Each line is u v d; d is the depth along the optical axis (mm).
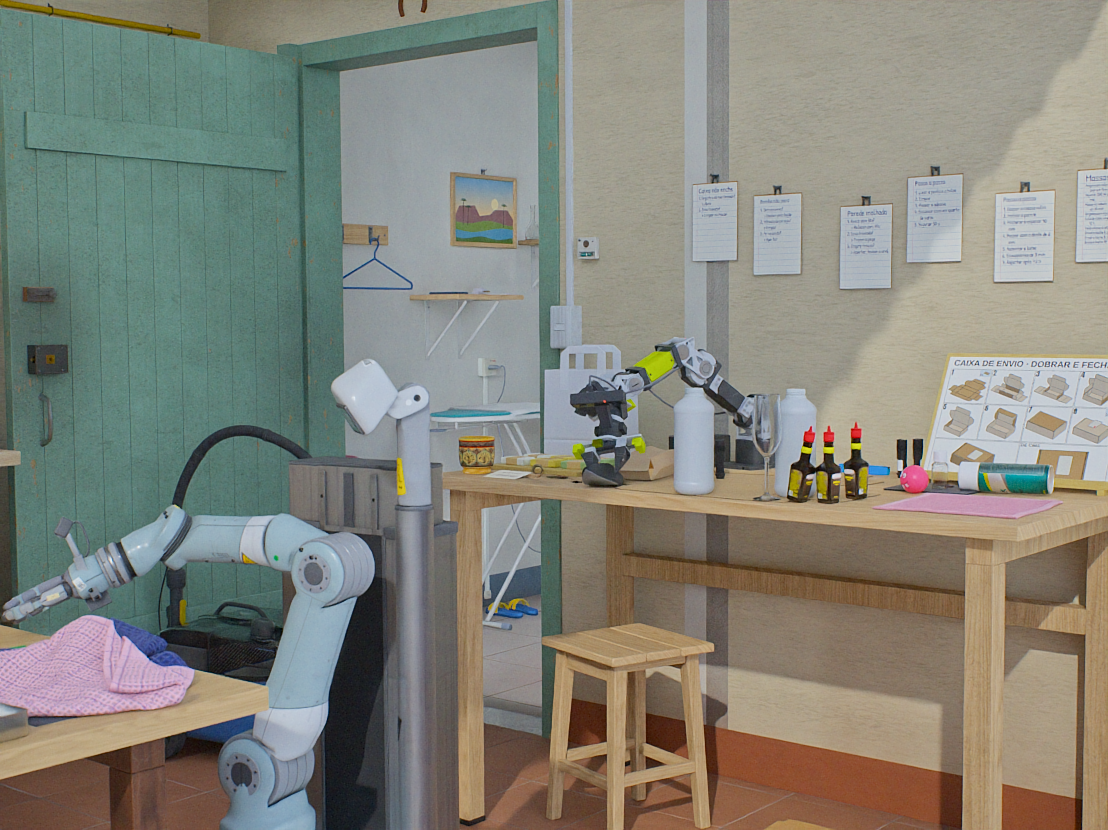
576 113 4270
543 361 4383
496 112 6436
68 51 4282
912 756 3720
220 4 5230
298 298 4965
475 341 6390
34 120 4192
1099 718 3313
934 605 3547
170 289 4578
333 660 2009
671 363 3555
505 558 6591
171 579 4437
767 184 3890
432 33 4588
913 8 3609
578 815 3766
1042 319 3452
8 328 4183
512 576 6166
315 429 5066
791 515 3020
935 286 3613
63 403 4313
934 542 3651
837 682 3842
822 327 3812
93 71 4347
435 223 6179
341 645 2021
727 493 3233
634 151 4150
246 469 4827
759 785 3998
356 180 5837
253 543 2012
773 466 3670
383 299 5971
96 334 4387
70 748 1579
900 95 3642
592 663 3602
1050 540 3005
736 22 3921
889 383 3703
